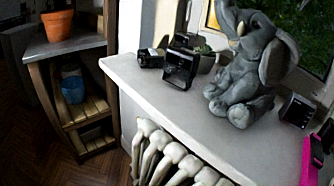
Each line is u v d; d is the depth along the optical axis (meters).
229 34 0.197
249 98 0.199
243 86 0.203
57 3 0.575
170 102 0.282
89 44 0.497
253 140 0.181
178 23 0.575
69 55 1.567
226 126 0.221
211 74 0.411
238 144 0.180
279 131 0.185
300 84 0.232
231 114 0.210
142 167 0.401
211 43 0.485
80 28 0.743
